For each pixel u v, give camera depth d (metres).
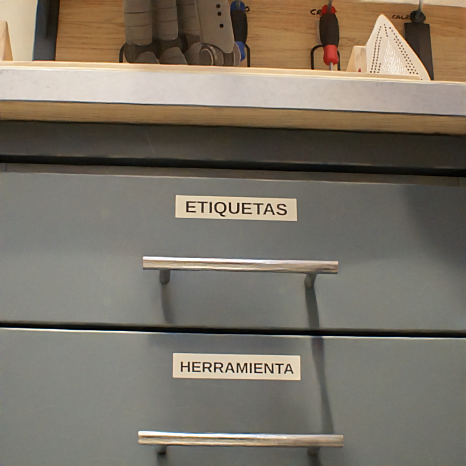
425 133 1.211
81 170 1.181
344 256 1.146
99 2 1.971
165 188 1.160
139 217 1.146
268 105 1.166
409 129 1.204
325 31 1.904
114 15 1.963
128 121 1.190
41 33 1.948
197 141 1.187
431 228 1.163
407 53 1.586
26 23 2.005
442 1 2.080
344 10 1.997
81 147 1.176
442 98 1.183
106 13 1.964
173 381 1.088
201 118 1.185
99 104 1.160
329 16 1.917
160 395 1.082
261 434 1.031
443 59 1.975
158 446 1.041
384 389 1.098
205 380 1.090
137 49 1.472
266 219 1.154
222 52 1.408
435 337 1.138
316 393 1.093
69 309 1.107
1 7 2.014
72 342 1.095
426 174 1.208
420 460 1.075
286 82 1.177
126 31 1.476
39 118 1.183
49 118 1.183
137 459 1.058
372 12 2.000
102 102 1.156
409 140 1.203
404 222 1.163
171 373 1.091
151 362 1.093
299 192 1.168
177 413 1.077
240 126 1.199
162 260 1.084
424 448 1.080
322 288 1.132
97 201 1.150
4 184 1.150
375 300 1.131
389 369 1.106
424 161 1.196
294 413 1.084
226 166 1.193
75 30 1.947
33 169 1.178
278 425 1.079
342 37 1.977
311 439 1.031
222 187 1.164
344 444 1.076
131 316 1.109
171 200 1.155
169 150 1.181
